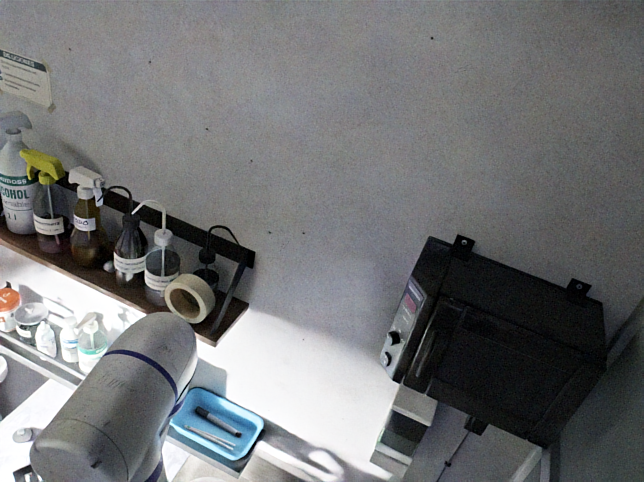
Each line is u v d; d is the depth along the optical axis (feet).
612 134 2.375
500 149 2.602
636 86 2.248
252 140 3.141
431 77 2.564
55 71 3.479
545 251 2.766
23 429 4.716
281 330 3.835
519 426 2.700
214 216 3.552
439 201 2.863
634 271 2.634
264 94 2.962
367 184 2.984
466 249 2.915
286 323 3.780
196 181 3.464
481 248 2.901
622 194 2.481
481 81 2.484
